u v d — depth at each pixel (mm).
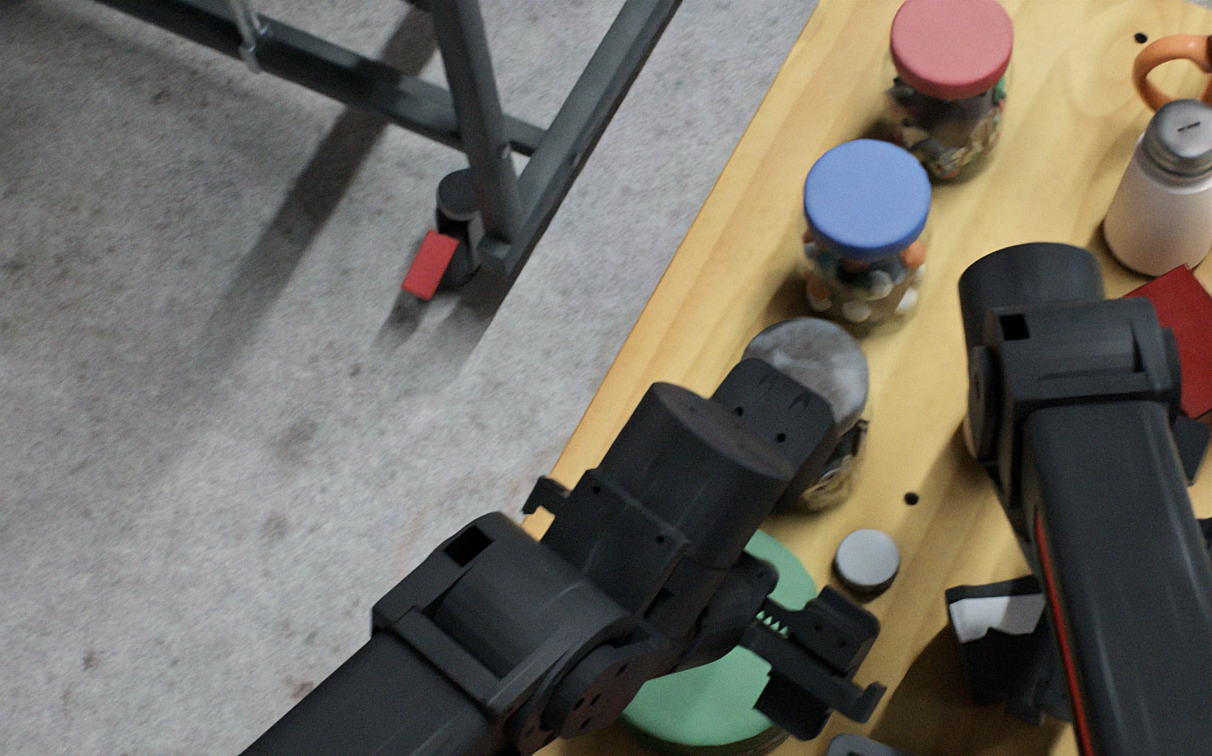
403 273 2230
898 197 1125
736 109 2282
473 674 740
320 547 2109
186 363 2205
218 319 2224
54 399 2199
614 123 2287
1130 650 743
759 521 822
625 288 2203
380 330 2204
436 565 762
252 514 2129
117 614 2096
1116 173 1236
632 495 810
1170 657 739
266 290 2234
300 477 2142
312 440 2158
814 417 880
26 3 2410
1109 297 1204
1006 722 1107
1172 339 862
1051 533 791
